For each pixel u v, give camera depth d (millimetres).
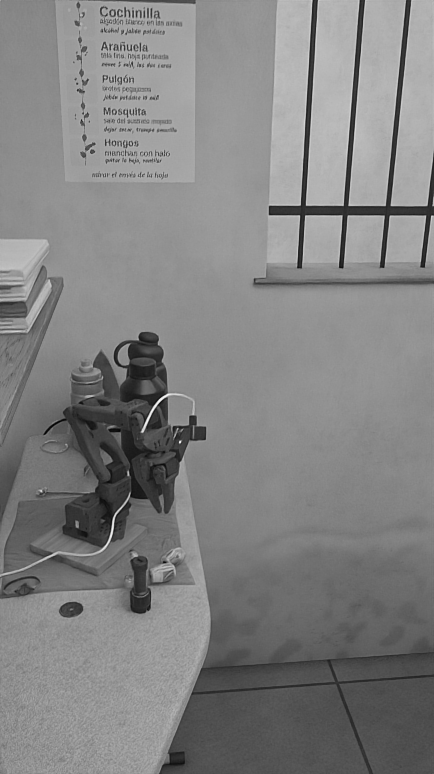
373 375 1892
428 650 2251
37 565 1170
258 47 1579
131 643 999
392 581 2139
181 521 1308
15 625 1031
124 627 1031
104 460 1539
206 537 2010
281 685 2110
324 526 2042
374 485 2013
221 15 1548
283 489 1984
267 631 2152
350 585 2126
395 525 2069
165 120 1609
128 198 1661
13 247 1085
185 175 1656
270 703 2044
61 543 1204
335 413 1919
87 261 1701
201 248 1721
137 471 1133
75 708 887
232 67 1587
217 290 1762
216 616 2110
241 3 1544
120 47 1546
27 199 1636
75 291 1723
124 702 897
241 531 2016
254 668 2175
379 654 2234
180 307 1767
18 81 1548
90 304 1738
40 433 1842
